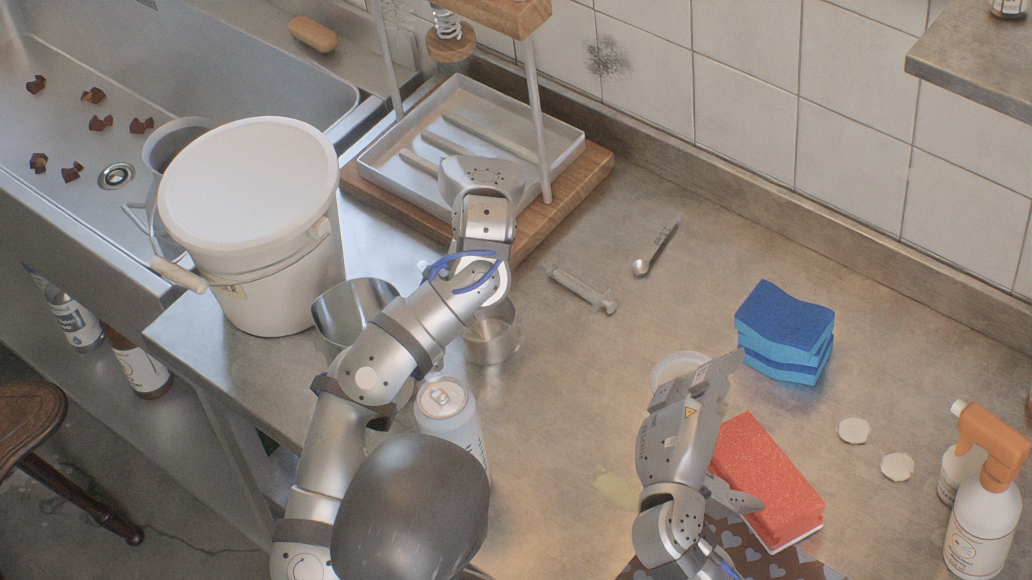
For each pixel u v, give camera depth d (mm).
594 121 1891
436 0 1642
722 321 1704
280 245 1619
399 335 1278
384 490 1086
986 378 1608
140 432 2621
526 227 1798
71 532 2672
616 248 1799
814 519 1477
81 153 2581
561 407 1644
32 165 2563
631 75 1819
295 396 1693
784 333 1580
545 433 1622
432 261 1816
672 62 1748
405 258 1824
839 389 1620
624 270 1773
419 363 1283
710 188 1820
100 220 2455
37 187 2532
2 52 2822
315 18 2222
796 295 1719
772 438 1585
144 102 2659
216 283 1607
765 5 1576
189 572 2589
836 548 1484
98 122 2611
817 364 1606
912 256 1649
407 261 1821
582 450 1601
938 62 1201
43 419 2337
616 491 1560
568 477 1579
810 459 1561
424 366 1292
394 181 1835
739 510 1297
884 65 1515
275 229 1609
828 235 1724
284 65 2223
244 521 2468
